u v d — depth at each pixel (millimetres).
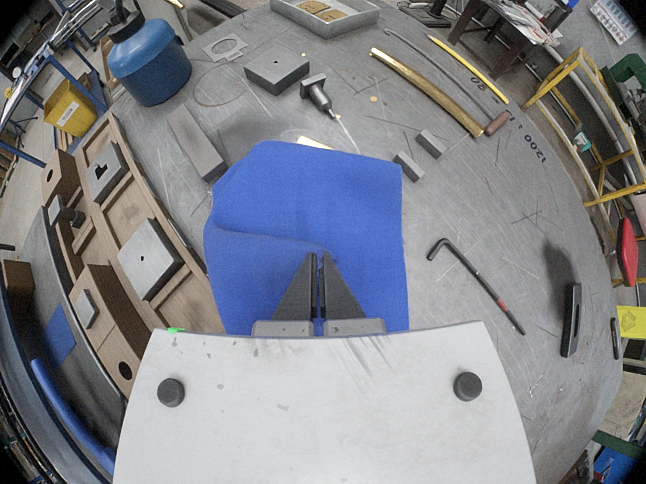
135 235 160
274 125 205
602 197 976
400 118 215
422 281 196
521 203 213
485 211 208
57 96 582
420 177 193
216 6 952
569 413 182
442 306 194
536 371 190
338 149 206
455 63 235
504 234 206
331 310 78
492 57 1336
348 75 219
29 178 979
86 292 125
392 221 193
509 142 223
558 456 168
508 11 568
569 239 214
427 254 199
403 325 188
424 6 1344
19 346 94
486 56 1328
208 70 213
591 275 211
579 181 1239
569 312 191
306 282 90
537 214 213
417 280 195
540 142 229
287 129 205
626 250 699
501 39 1366
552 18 502
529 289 201
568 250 211
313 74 217
